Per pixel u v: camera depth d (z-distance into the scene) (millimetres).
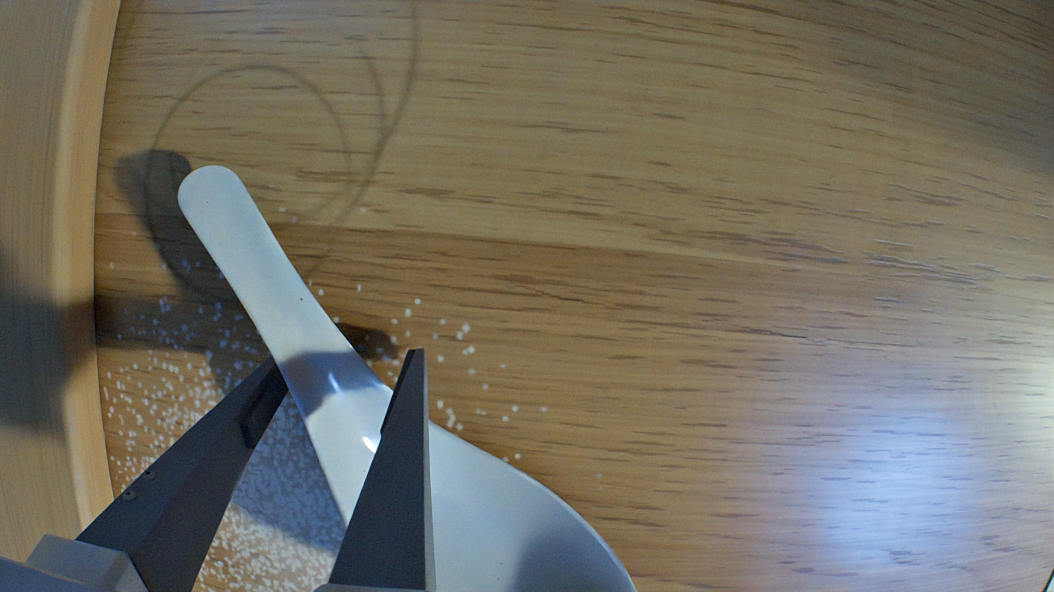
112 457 159
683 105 145
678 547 160
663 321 152
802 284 150
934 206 147
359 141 147
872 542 160
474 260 151
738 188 148
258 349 154
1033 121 143
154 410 157
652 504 158
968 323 151
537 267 151
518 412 155
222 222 131
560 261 150
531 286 151
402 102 146
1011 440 156
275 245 135
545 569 147
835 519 159
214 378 155
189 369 155
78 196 139
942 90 143
